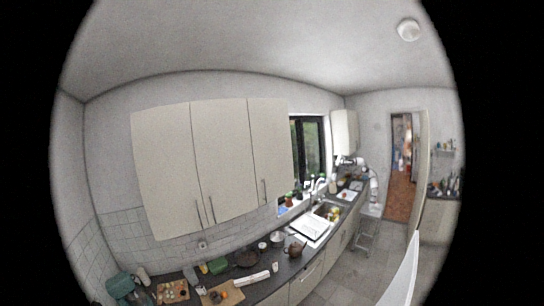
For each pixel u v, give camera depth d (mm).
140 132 542
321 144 2254
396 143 4228
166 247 875
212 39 673
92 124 451
